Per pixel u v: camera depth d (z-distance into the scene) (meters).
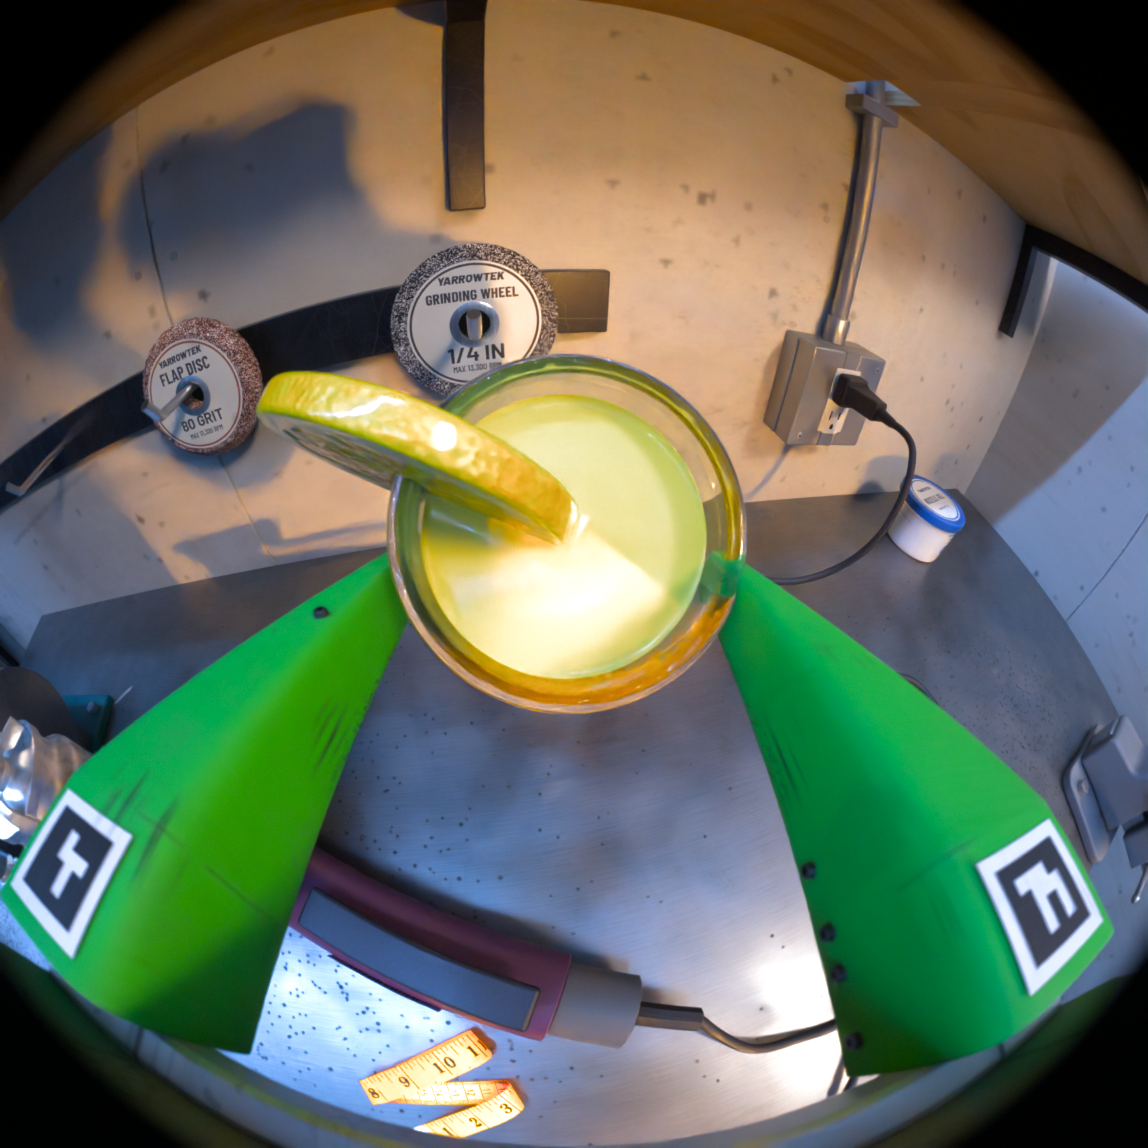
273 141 0.133
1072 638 0.328
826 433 0.368
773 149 0.196
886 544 0.443
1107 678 0.274
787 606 0.074
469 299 0.241
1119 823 0.118
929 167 0.180
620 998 0.140
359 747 0.278
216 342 0.198
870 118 0.148
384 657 0.085
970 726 0.273
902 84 0.094
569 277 0.261
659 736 0.293
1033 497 0.421
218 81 0.073
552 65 0.141
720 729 0.296
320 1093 0.091
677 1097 0.113
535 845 0.239
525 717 0.303
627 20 0.112
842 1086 0.091
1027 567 0.451
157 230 0.138
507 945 0.164
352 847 0.226
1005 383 0.395
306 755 0.053
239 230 0.173
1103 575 0.292
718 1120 0.094
